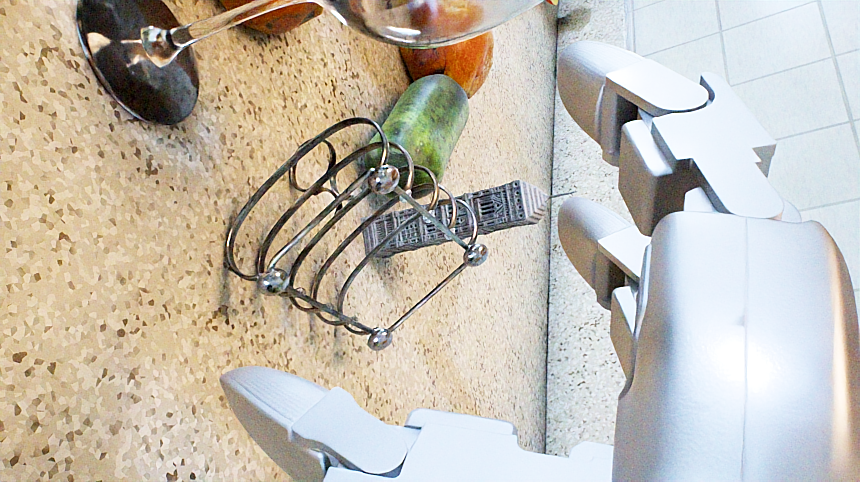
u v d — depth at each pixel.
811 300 0.137
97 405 0.315
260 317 0.415
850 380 0.129
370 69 0.590
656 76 0.203
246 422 0.186
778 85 0.932
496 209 0.489
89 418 0.311
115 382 0.324
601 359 0.804
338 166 0.416
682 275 0.145
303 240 0.465
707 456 0.127
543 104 1.029
